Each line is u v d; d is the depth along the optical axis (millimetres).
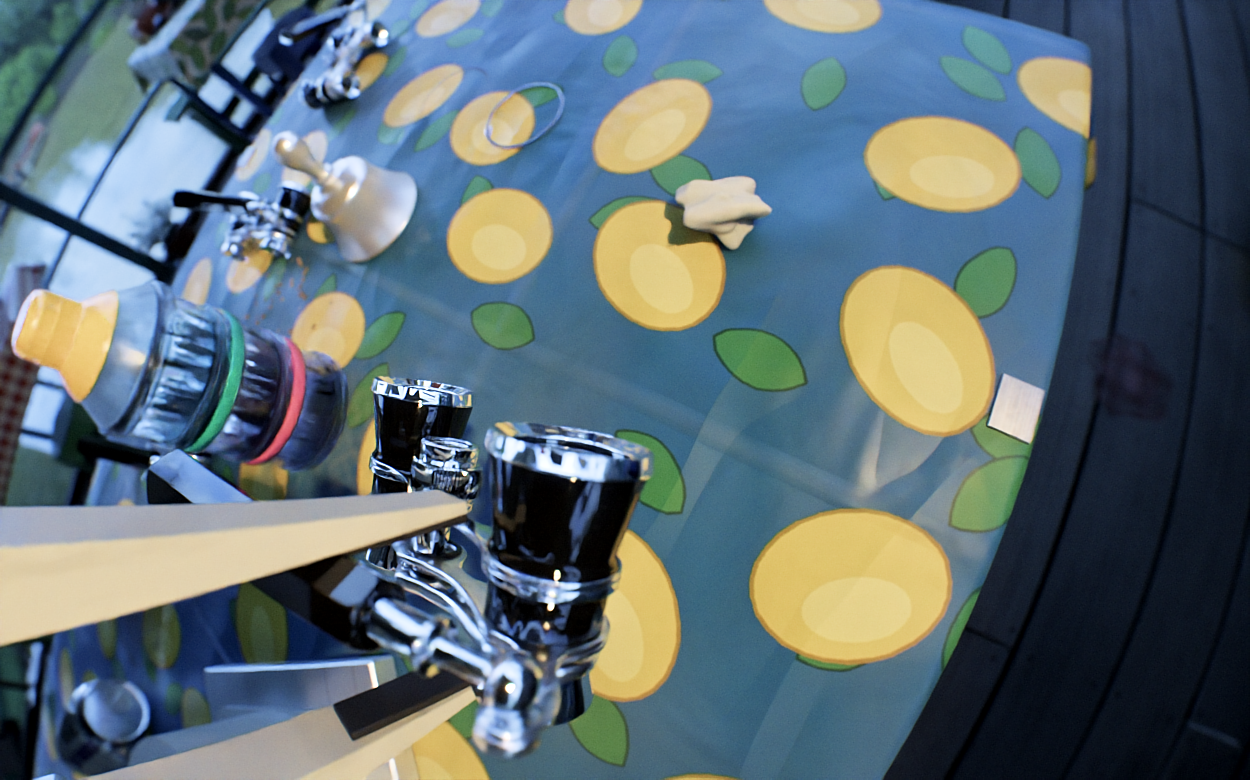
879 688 160
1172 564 588
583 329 244
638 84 282
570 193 272
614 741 184
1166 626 562
